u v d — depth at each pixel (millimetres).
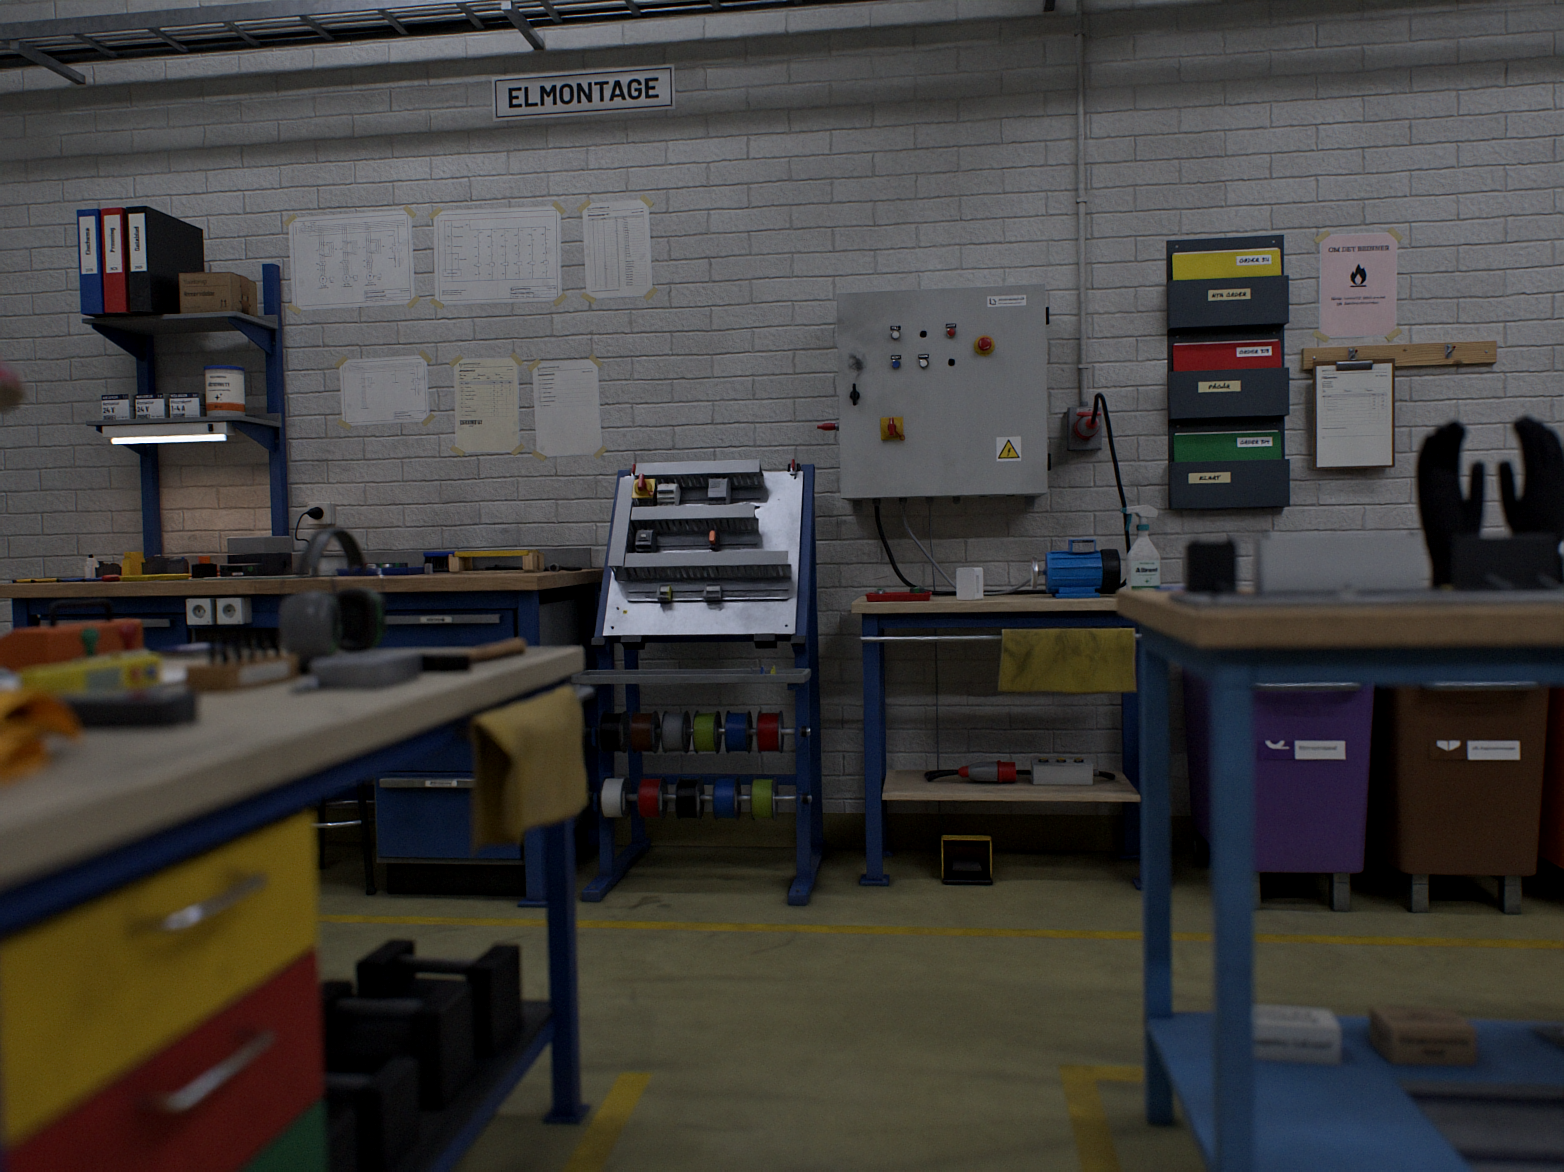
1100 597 3408
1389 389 3553
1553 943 2827
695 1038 2385
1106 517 3711
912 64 3732
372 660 1518
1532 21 3501
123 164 4080
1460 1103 1668
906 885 3412
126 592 3358
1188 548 1628
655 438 3882
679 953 2883
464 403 3958
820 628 3838
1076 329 3700
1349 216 3586
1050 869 3546
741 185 3814
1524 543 1562
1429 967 2690
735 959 2833
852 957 2831
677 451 3874
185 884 1046
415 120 3943
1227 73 3614
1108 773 3582
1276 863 3089
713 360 3848
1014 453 3501
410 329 3973
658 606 3465
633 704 3786
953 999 2560
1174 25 3628
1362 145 3574
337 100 3974
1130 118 3655
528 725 1593
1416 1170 1498
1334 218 3592
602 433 3904
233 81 4018
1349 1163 1518
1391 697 3056
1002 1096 2110
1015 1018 2452
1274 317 3575
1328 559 1584
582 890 3428
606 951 2907
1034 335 3481
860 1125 2016
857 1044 2341
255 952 1150
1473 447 3567
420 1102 1684
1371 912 3086
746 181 3812
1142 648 1983
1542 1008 2448
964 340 3507
